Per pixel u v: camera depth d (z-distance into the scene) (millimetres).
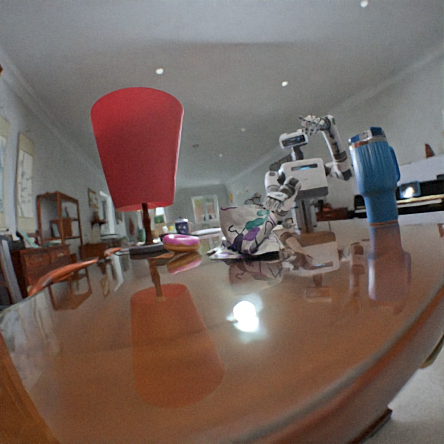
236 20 1330
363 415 55
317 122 705
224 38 1530
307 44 1647
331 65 1979
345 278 172
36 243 1477
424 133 1871
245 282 228
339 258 245
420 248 185
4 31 686
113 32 1193
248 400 63
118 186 625
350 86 2427
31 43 936
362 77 2183
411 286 115
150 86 2044
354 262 213
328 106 3053
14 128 1324
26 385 58
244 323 132
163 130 659
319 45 1653
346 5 1102
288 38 1570
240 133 3894
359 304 118
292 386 66
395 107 2170
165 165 681
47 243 1898
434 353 96
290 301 153
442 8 754
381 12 1086
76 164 3108
